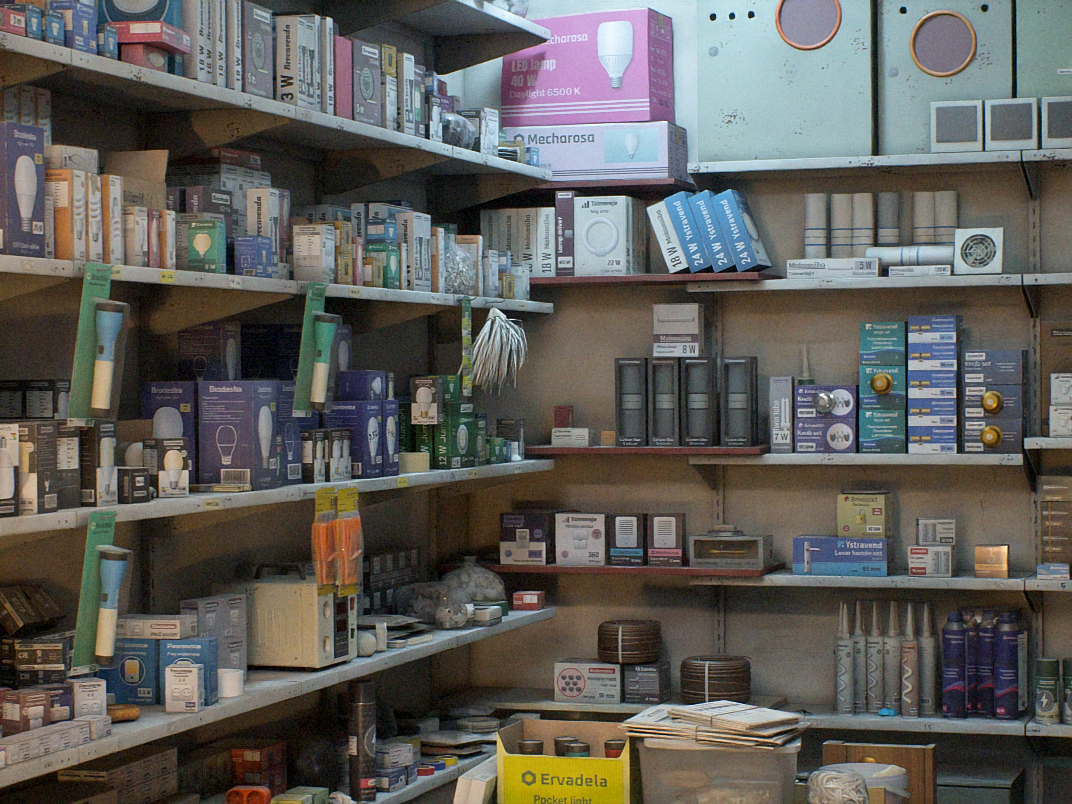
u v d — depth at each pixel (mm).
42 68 4451
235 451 5228
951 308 7089
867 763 5478
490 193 7190
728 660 7145
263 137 6075
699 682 7013
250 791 5294
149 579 5501
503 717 7535
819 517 7218
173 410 5275
